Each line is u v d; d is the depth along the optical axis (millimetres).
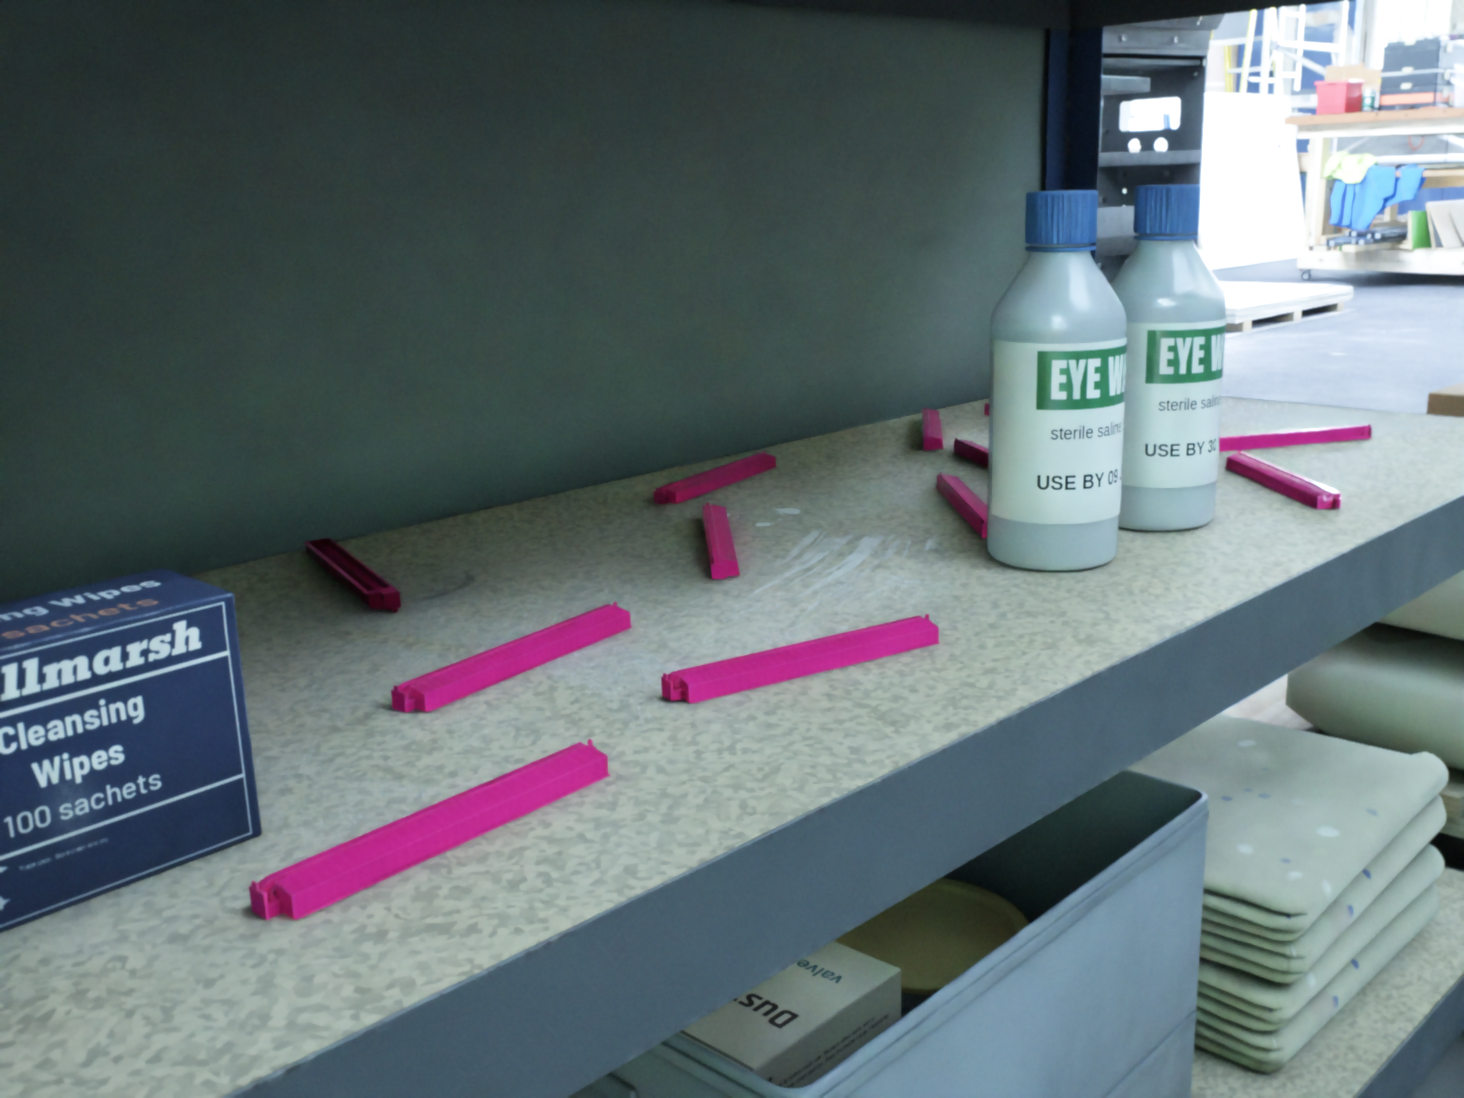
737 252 1080
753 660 605
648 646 656
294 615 721
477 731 561
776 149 1092
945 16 1196
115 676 431
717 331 1078
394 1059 372
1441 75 7781
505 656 622
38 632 419
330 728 569
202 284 792
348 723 574
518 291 943
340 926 417
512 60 911
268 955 403
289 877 427
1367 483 936
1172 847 843
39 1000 384
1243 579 732
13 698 410
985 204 1291
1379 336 5863
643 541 845
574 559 810
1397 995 1050
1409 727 1380
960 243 1274
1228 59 12431
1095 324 720
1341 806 1040
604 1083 691
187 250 783
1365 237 8044
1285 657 740
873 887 512
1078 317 718
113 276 757
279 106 807
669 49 1001
